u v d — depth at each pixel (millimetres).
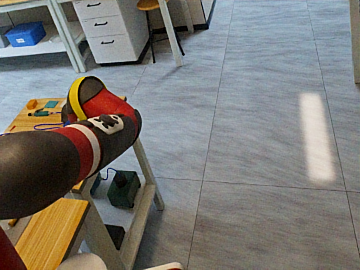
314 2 3653
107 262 1379
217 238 1832
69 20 4395
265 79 2818
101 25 3443
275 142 2255
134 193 1892
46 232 1241
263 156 2189
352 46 2385
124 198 1825
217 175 2166
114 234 1706
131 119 762
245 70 2995
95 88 866
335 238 1671
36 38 4052
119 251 1671
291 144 2206
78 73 3794
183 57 3461
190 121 2648
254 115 2512
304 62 2862
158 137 2599
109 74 3588
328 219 1755
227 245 1787
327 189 1889
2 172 433
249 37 3430
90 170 558
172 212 2036
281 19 3549
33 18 4571
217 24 3847
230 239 1808
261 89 2729
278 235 1757
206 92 2891
